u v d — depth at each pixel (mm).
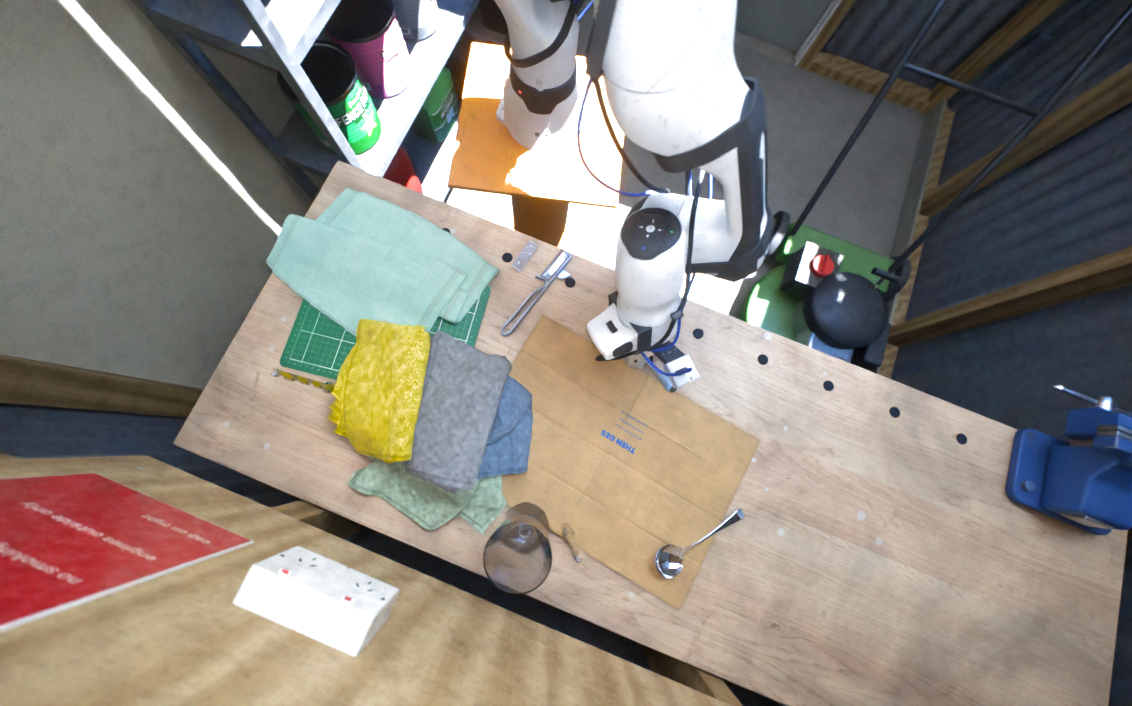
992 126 1660
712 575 677
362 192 775
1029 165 1429
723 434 717
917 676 661
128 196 902
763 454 717
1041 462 721
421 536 669
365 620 367
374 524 669
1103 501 654
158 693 257
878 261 1595
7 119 694
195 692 268
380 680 347
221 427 687
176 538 424
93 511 411
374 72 1137
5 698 220
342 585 400
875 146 1880
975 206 1580
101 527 391
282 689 297
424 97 1257
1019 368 1202
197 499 534
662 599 663
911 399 747
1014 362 1214
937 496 717
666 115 368
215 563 414
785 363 750
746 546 687
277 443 686
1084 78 1359
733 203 464
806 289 1440
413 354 634
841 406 739
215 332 1253
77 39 736
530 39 651
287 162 1204
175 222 1017
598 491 690
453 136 1685
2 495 378
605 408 716
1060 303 1144
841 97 1922
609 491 691
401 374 631
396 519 672
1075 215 1218
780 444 722
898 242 1755
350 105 1045
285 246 741
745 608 669
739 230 500
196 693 267
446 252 757
